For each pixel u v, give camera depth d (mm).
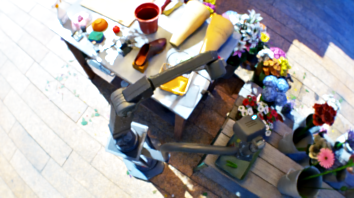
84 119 2100
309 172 1034
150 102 1865
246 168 1227
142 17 1380
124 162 1950
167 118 1828
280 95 1515
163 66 1322
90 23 1407
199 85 1292
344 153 1765
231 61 1944
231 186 1823
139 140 1153
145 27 1312
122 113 718
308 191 1019
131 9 1436
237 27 1661
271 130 1465
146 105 1856
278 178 1214
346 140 1512
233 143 1239
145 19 1412
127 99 700
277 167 1235
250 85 1944
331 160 755
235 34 1417
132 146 1118
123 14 1421
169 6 1474
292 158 1501
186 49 1364
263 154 1259
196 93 1276
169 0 1469
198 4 1298
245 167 1230
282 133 1558
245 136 624
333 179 1291
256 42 1628
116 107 713
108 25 1411
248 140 630
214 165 1233
